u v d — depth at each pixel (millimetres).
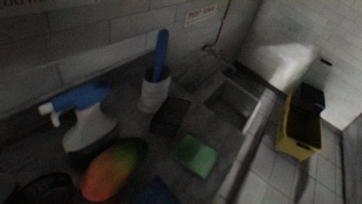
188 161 403
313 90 1404
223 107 1326
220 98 1381
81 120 285
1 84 258
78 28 338
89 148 311
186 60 835
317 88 1546
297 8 1395
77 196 283
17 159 277
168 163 393
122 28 433
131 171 322
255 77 1756
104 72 426
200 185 386
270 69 1663
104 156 308
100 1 353
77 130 289
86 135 298
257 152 1175
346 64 1389
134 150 342
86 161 323
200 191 377
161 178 359
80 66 378
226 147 483
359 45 1311
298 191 1074
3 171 255
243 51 1713
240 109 1345
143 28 497
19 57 268
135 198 311
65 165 307
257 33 1595
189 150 424
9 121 275
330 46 1392
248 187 980
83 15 335
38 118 322
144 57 533
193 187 377
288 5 1414
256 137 1264
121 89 481
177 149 414
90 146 311
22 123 297
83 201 282
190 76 957
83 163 320
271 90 1733
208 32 895
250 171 1057
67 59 345
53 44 309
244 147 1166
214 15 845
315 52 1452
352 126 1460
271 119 1455
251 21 1543
